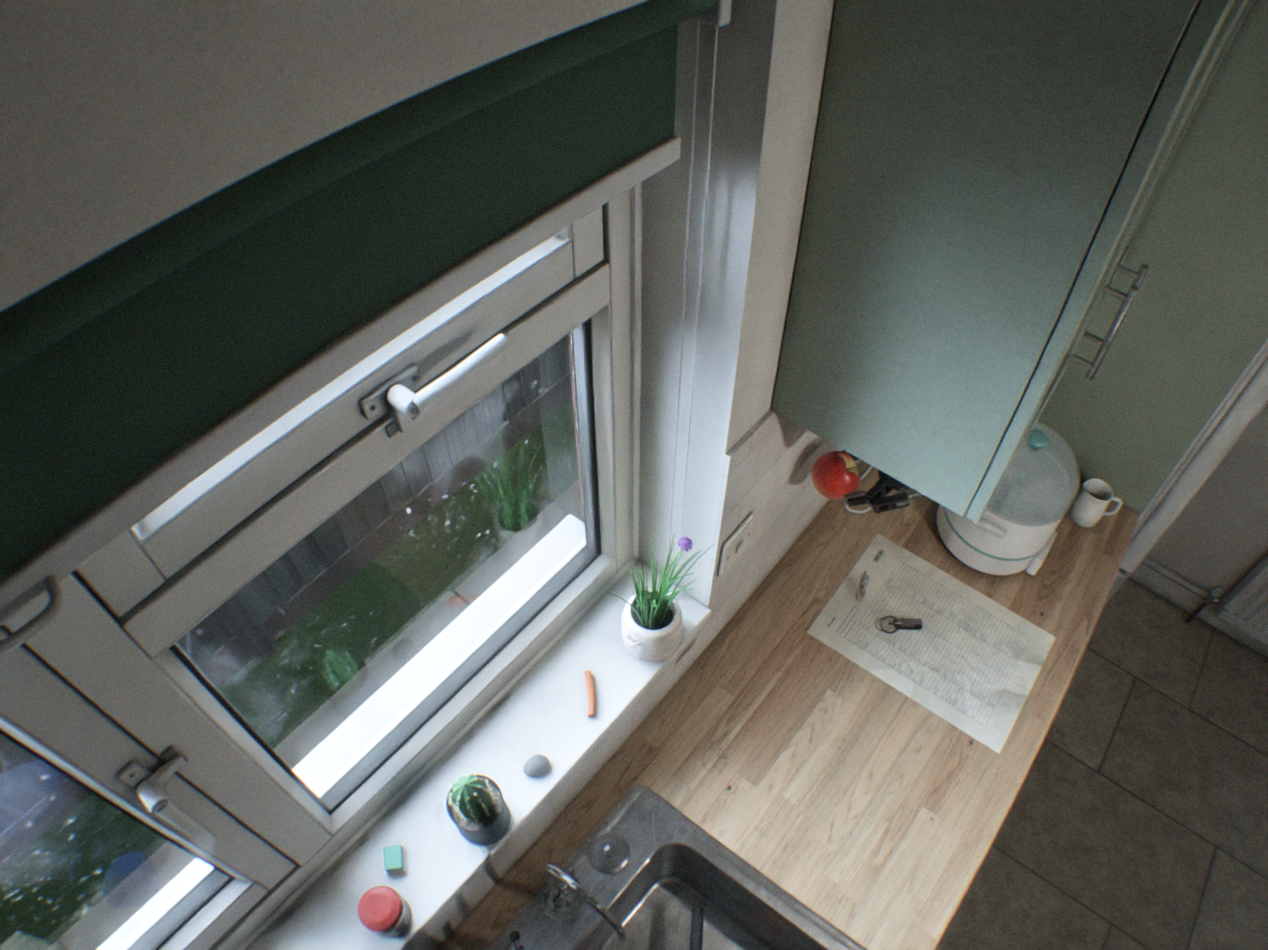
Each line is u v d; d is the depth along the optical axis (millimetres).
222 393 485
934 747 1322
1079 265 683
